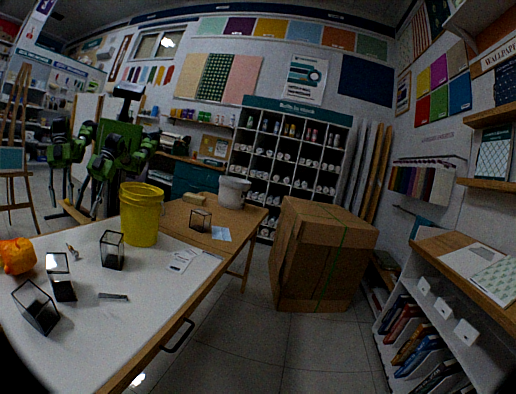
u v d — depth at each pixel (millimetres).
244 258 2292
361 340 1116
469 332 380
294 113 2733
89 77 3389
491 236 692
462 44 1097
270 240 2782
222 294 1520
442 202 1232
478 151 944
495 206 725
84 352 132
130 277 433
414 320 883
